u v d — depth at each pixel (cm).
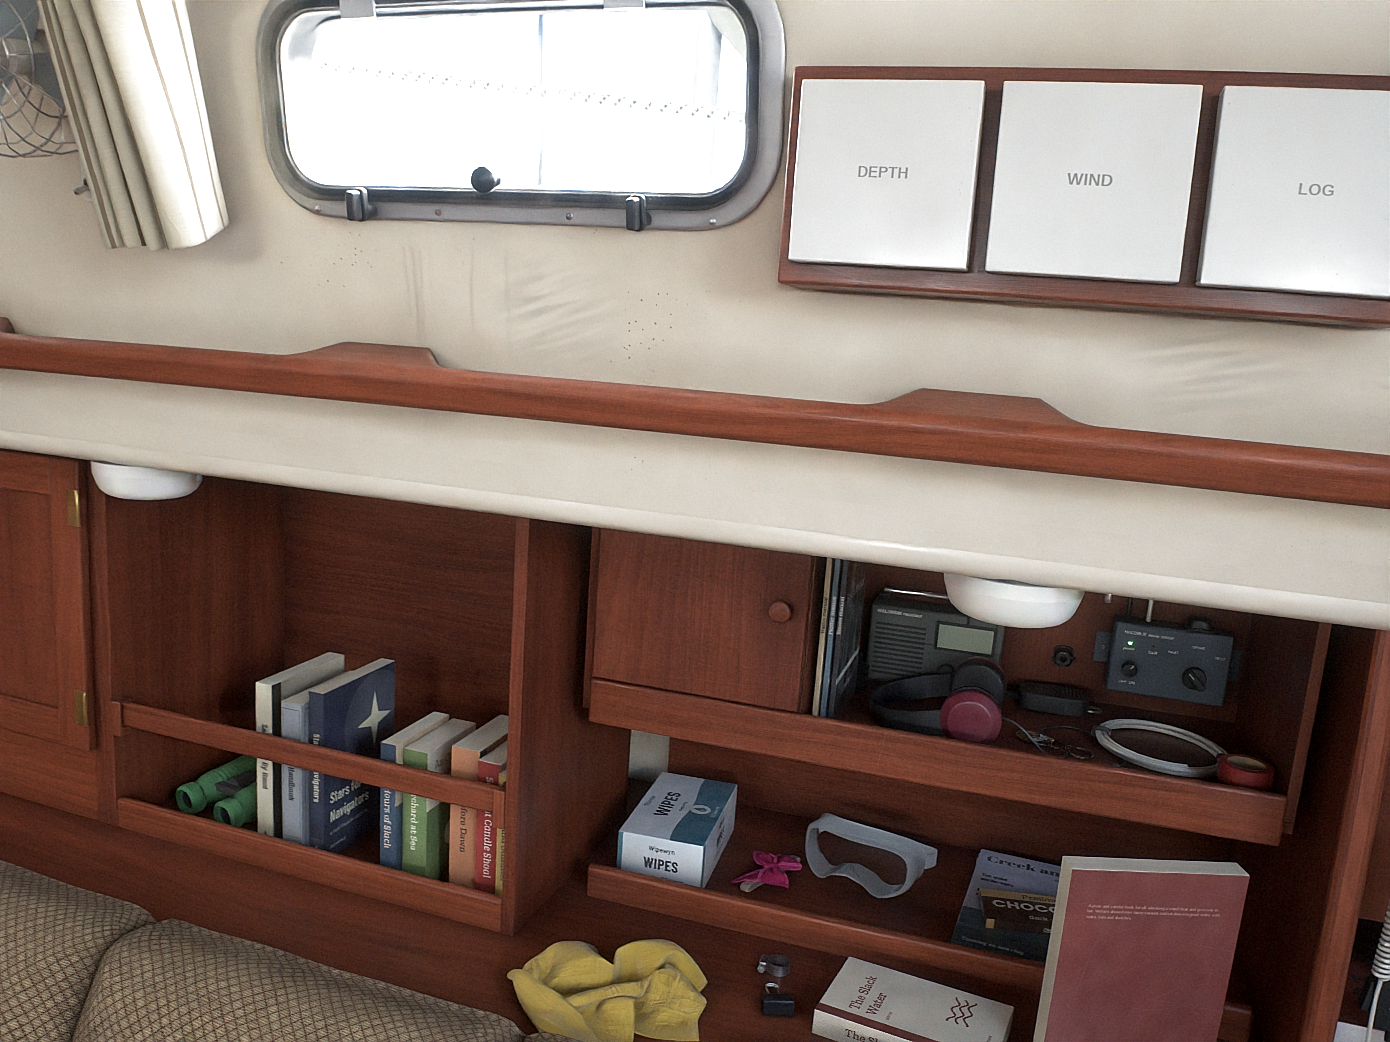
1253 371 74.1
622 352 89.1
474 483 98.1
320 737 131.3
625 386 84.5
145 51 81.3
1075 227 67.8
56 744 140.0
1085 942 97.9
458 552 155.4
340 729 134.4
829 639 120.3
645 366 88.8
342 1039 94.9
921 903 135.0
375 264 93.7
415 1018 97.8
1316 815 104.0
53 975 103.4
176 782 148.4
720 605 119.2
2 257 107.6
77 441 112.6
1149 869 97.2
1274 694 115.4
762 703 119.4
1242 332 73.5
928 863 138.9
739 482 89.6
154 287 102.4
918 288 73.8
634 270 86.3
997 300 77.5
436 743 129.7
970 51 73.1
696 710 122.0
